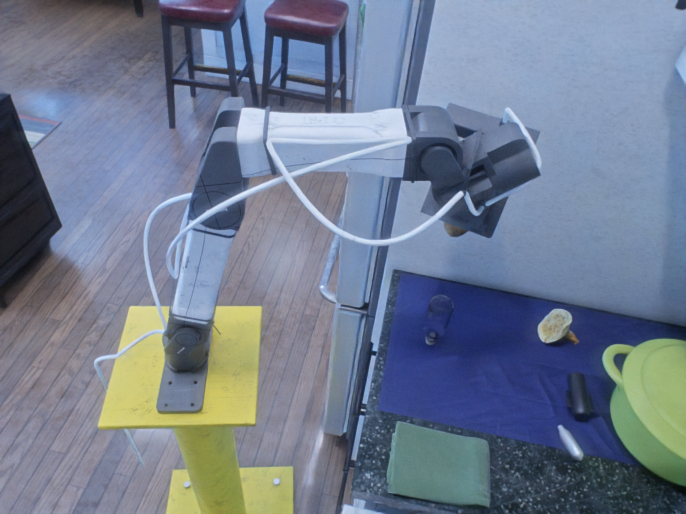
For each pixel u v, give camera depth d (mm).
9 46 3420
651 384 739
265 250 2317
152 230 2345
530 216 874
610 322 966
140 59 3433
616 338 941
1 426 1674
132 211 2420
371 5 734
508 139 587
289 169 591
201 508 1271
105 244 2263
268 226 2425
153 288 831
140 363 880
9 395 1749
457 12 676
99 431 1691
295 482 1631
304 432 1747
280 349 1966
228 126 595
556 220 870
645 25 644
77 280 2113
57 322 1966
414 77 794
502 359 889
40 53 3386
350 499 1609
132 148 2754
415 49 765
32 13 3791
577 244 896
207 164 558
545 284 973
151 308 961
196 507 1544
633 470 771
